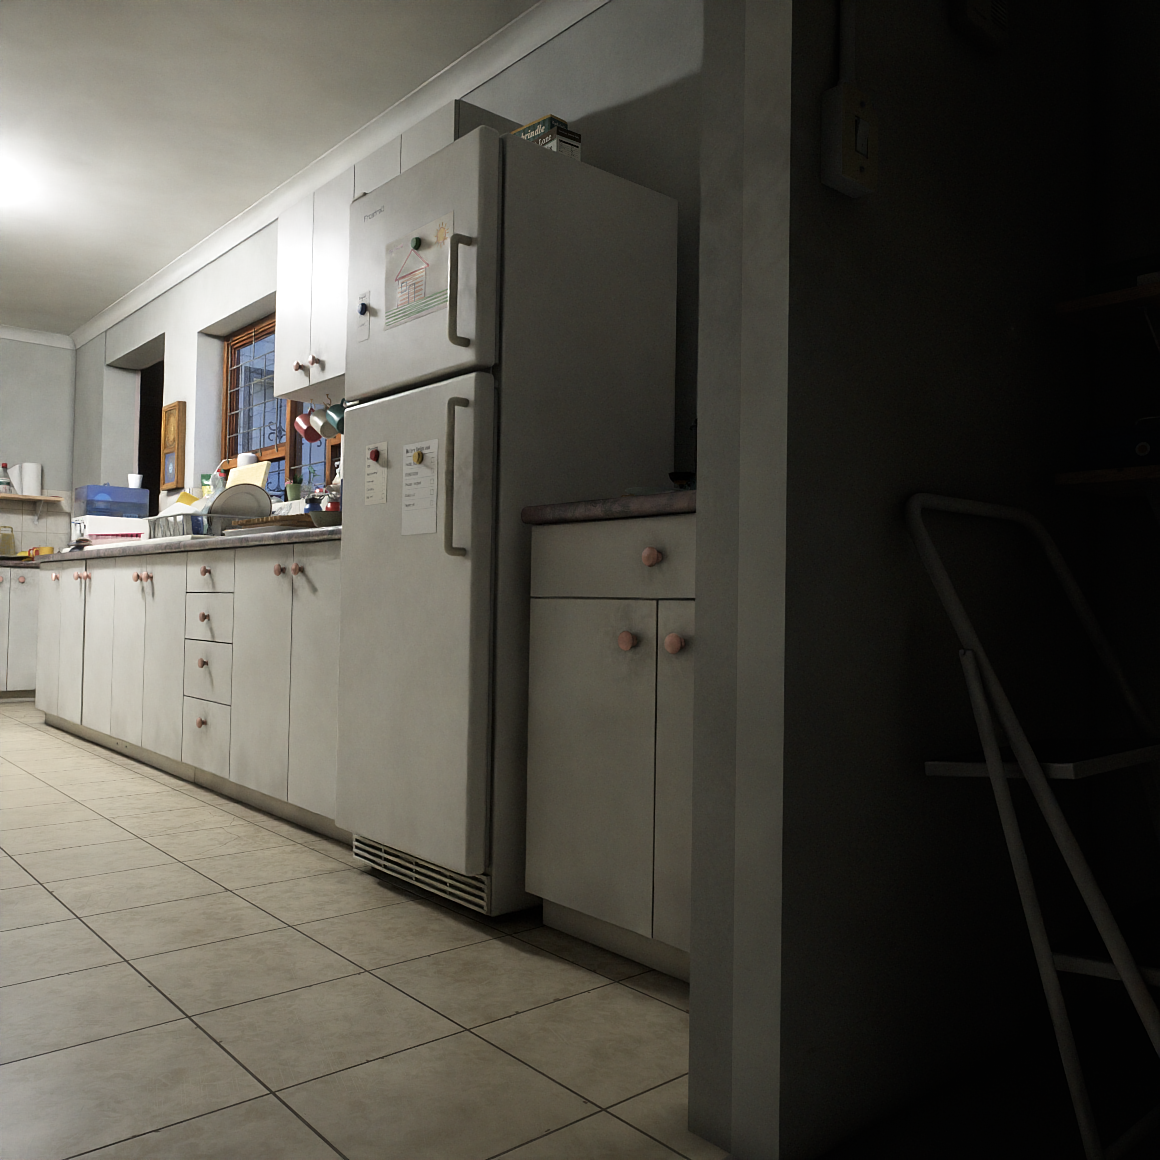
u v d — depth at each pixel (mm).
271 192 4459
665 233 2503
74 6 3077
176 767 3869
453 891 2225
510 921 2178
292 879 2475
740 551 1288
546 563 2107
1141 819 1752
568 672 2043
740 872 1272
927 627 1449
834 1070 1291
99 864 2582
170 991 1762
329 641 2839
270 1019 1653
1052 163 1731
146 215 4763
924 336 1451
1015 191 1641
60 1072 1458
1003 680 1599
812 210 1276
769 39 1278
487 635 2135
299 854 2716
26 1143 1268
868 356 1356
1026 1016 1640
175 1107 1364
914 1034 1417
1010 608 1616
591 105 2929
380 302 2444
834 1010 1292
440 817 2177
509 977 1855
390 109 3681
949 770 1331
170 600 3831
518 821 2185
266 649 3158
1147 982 1142
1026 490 1657
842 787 1308
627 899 1893
